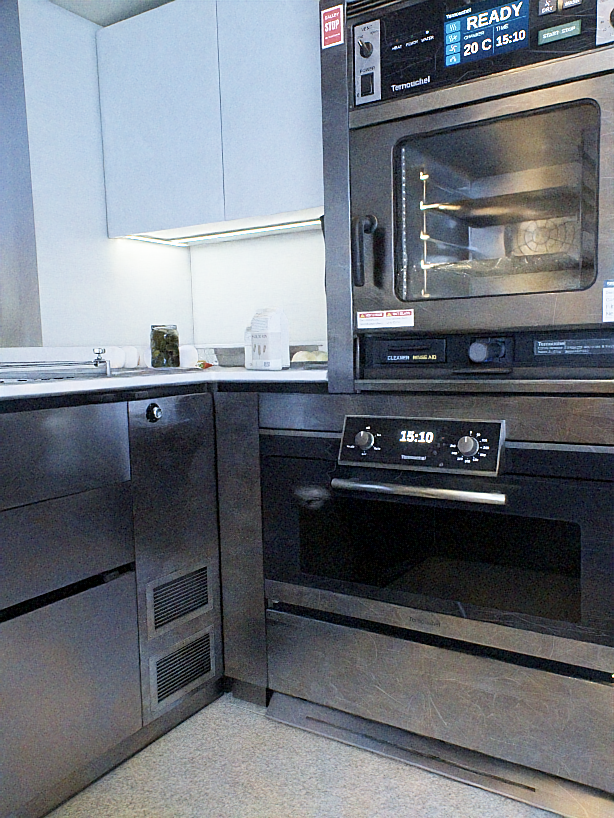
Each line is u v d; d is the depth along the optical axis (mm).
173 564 1783
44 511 1459
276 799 1547
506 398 1467
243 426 1850
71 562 1519
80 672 1549
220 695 1998
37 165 2218
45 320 2253
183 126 2226
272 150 2055
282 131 2031
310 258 2509
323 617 1810
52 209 2266
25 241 2183
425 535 1966
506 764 1568
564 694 1460
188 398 1813
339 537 2025
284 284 2579
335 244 1652
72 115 2324
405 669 1655
